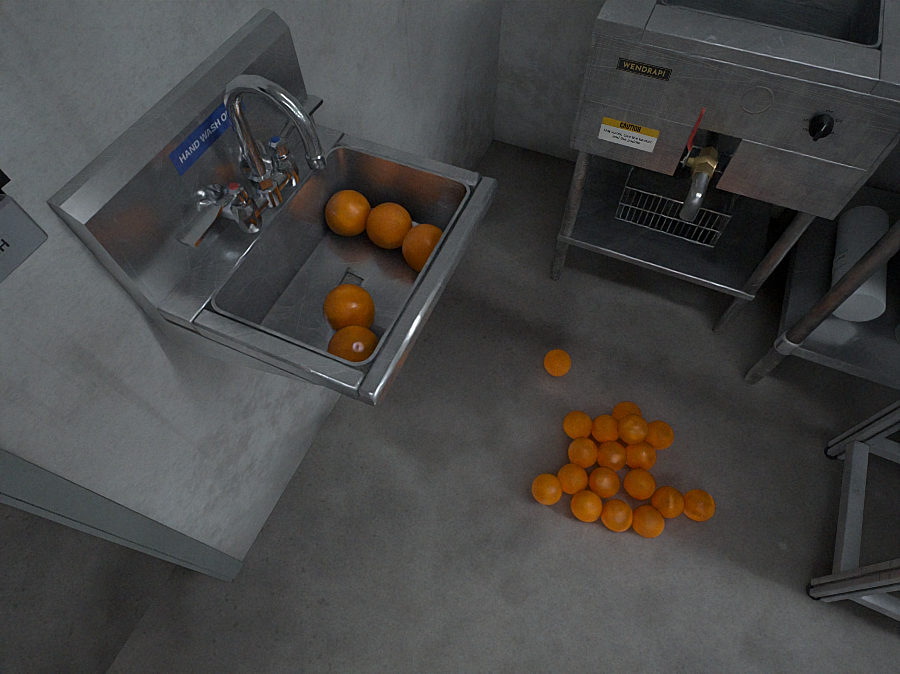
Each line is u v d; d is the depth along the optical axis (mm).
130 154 657
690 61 1078
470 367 1677
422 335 1739
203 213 708
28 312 634
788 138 1119
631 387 1634
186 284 784
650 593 1345
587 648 1286
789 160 1155
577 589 1352
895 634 1291
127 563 1399
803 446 1531
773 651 1277
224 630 1317
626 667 1265
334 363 713
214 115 741
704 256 1601
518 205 2023
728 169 1229
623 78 1161
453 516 1448
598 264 1875
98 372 759
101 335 742
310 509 1463
